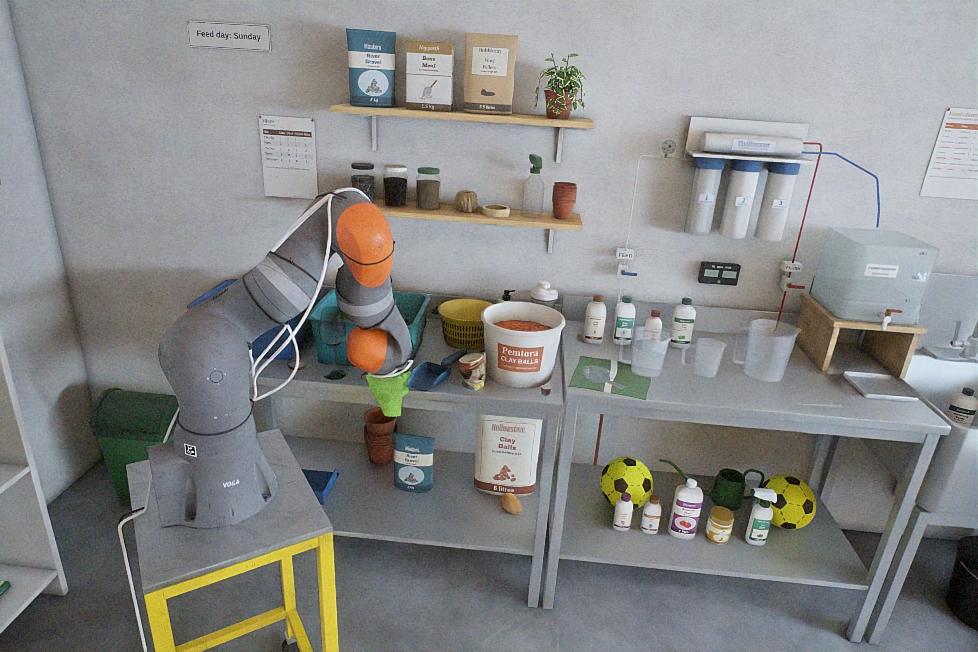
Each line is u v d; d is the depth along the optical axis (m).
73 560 2.320
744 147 2.060
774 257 2.312
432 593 2.270
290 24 2.151
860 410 1.878
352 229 1.301
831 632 2.207
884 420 1.828
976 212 2.193
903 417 1.852
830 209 2.231
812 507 2.244
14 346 2.355
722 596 2.334
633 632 2.159
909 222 2.225
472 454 2.673
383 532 2.196
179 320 1.279
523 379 1.957
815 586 2.407
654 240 2.326
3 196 2.251
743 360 2.172
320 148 2.302
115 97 2.294
